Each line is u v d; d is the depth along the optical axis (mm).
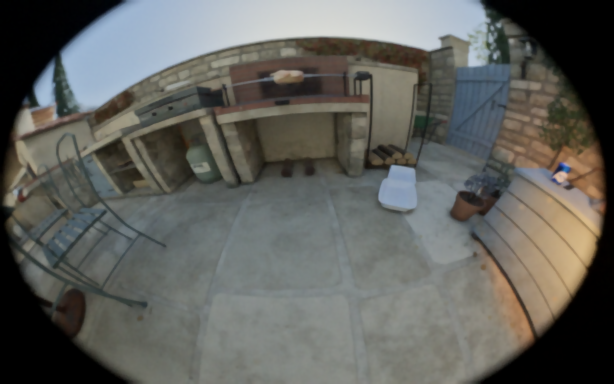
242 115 907
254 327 371
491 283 335
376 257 624
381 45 1448
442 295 387
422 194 1005
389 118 1386
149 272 544
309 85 1109
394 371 156
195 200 1160
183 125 1361
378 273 550
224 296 487
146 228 860
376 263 596
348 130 1097
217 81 1079
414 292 436
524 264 238
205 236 805
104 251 607
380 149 1480
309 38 1475
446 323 271
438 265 519
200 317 384
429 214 818
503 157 1103
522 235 291
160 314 350
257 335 340
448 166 1407
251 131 1326
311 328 368
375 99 1252
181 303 428
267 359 249
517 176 330
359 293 484
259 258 673
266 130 1488
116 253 619
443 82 1587
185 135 1447
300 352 279
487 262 435
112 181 1150
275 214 955
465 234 626
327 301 467
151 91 1820
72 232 252
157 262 611
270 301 477
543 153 551
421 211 852
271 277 580
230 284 543
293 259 662
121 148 1238
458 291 374
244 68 961
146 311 341
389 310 392
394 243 678
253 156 1366
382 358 218
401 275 519
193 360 194
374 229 778
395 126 1445
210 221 923
